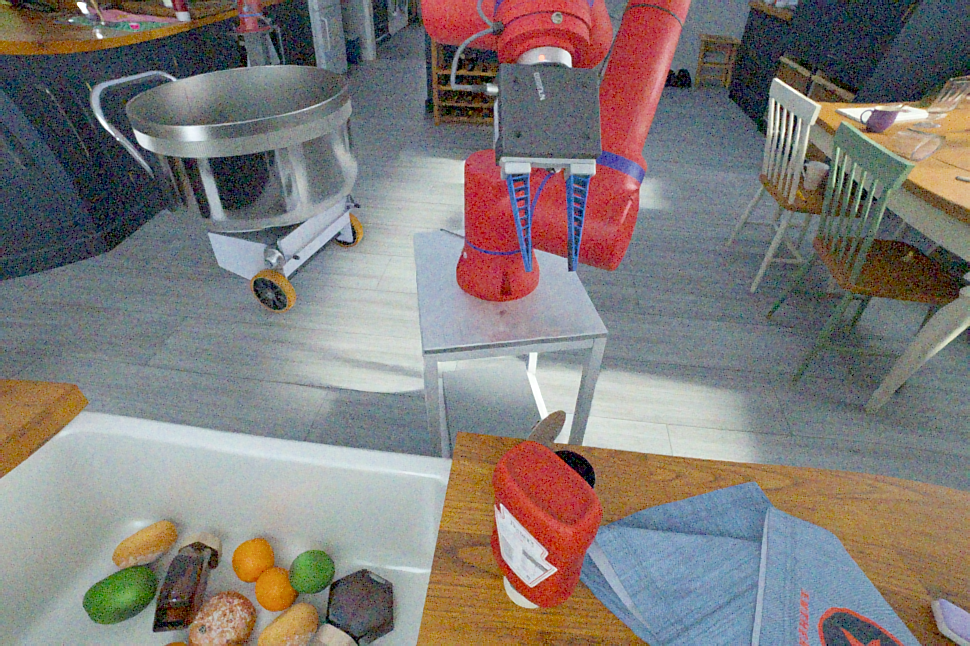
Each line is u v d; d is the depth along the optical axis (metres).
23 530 0.615
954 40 2.686
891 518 0.506
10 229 2.271
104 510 0.704
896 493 0.528
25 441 0.585
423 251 1.266
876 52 2.771
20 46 2.126
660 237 2.745
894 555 0.478
